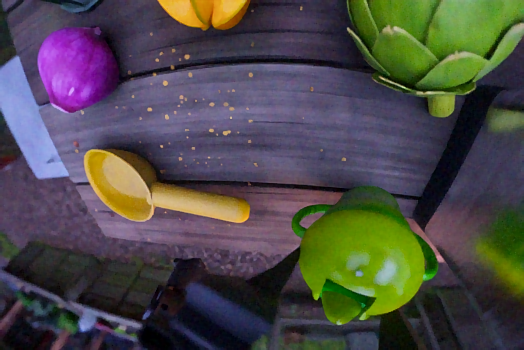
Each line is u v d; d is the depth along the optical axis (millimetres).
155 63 131
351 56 113
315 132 159
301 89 137
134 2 96
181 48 123
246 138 171
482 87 91
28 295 1781
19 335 5190
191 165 197
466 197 119
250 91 143
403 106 128
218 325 61
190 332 57
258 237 258
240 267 1552
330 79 128
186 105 155
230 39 117
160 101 154
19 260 1750
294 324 1456
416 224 206
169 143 182
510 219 80
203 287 52
